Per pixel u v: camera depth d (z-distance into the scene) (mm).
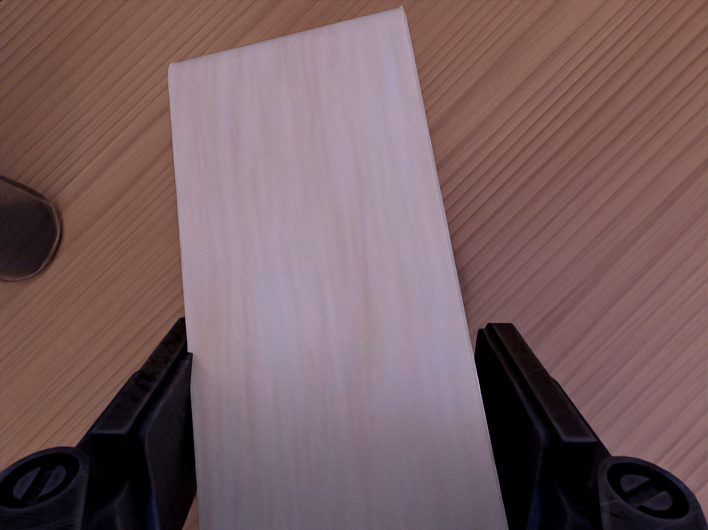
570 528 65
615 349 143
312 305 88
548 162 157
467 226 157
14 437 170
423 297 84
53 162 190
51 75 198
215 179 96
